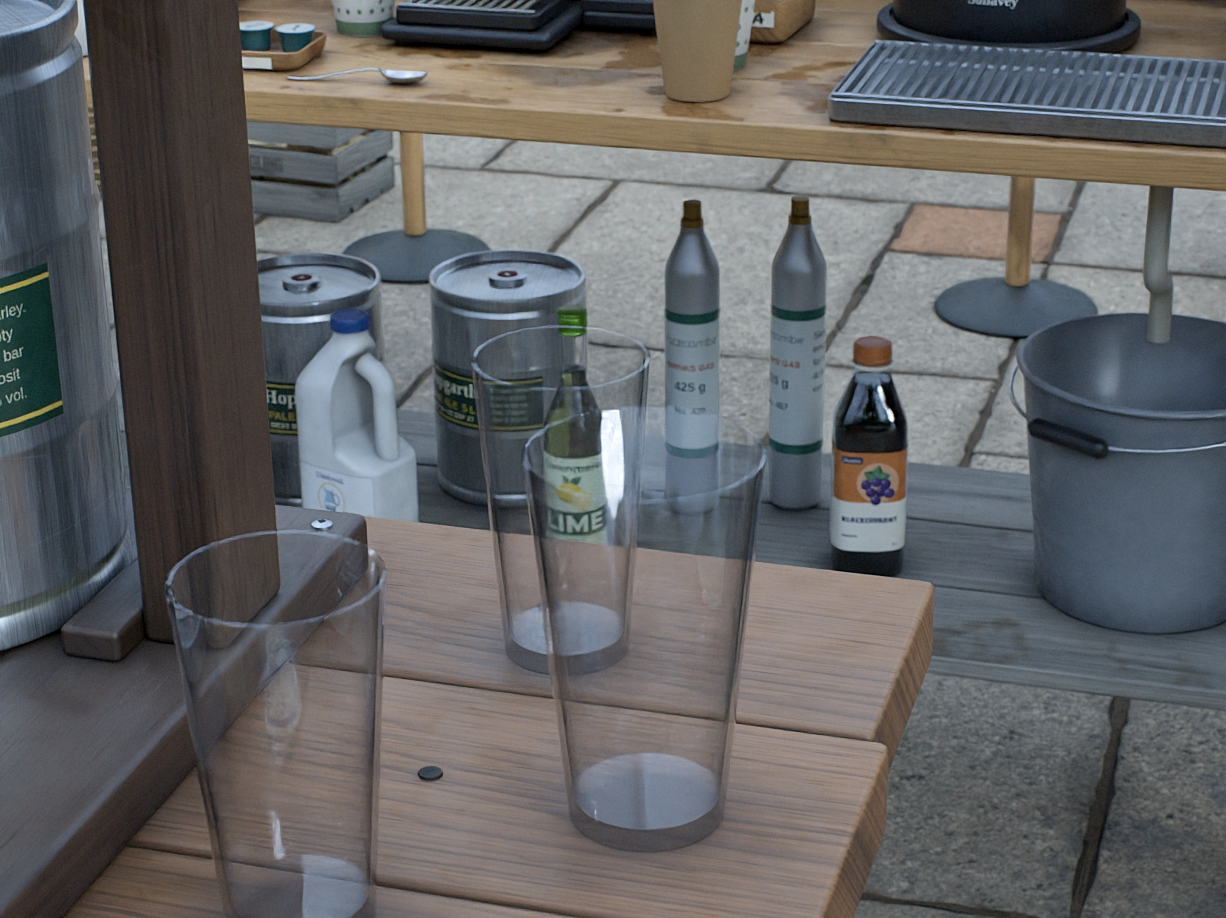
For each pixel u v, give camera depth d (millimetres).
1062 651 2462
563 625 1088
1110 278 4394
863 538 2594
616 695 1029
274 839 929
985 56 2341
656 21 2251
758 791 957
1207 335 2599
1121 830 2717
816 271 2667
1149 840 2698
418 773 970
